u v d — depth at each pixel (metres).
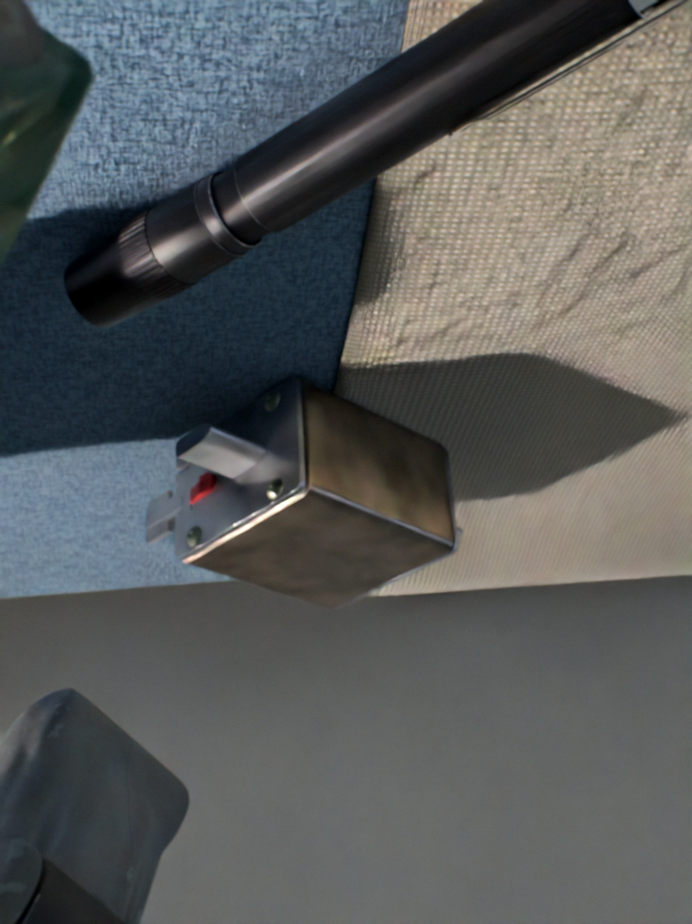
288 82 0.208
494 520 0.353
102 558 0.346
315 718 0.412
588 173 0.233
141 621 0.422
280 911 0.381
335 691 0.418
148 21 0.194
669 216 0.247
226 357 0.271
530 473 0.331
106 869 0.135
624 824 0.407
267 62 0.203
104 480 0.310
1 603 0.420
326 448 0.274
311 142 0.201
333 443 0.277
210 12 0.194
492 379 0.289
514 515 0.352
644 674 0.434
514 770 0.412
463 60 0.187
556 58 0.185
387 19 0.199
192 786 0.397
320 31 0.200
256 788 0.399
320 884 0.387
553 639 0.437
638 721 0.425
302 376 0.282
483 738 0.416
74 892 0.126
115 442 0.295
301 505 0.269
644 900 0.396
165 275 0.221
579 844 0.402
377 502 0.279
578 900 0.394
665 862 0.403
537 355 0.282
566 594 0.446
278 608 0.430
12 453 0.294
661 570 0.391
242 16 0.195
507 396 0.296
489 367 0.284
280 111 0.213
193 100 0.208
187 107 0.209
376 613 0.434
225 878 0.384
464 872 0.393
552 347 0.281
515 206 0.238
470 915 0.387
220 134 0.215
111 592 0.426
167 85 0.205
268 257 0.245
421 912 0.386
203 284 0.249
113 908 0.132
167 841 0.150
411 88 0.192
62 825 0.135
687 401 0.310
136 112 0.209
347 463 0.277
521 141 0.223
